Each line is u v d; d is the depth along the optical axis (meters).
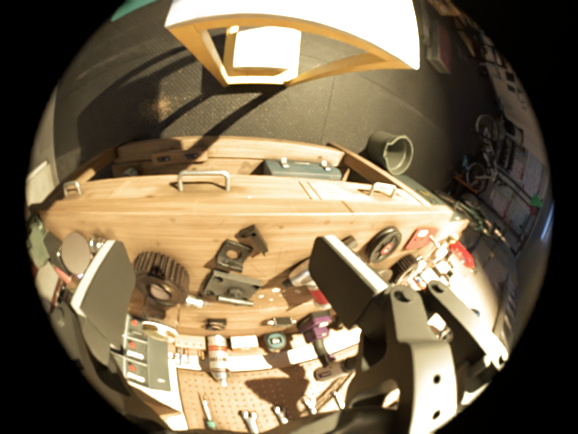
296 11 0.100
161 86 0.617
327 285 0.065
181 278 0.207
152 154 0.620
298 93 0.890
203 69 0.656
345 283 0.055
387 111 1.066
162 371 0.239
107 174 0.659
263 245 0.229
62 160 0.383
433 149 1.405
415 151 1.355
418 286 0.684
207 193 0.297
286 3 0.090
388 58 0.176
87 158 0.576
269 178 0.399
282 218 0.228
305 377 0.391
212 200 0.221
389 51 0.146
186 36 0.115
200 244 0.217
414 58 0.149
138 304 0.266
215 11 0.079
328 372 0.306
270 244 0.248
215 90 0.757
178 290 0.197
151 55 0.452
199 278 0.254
